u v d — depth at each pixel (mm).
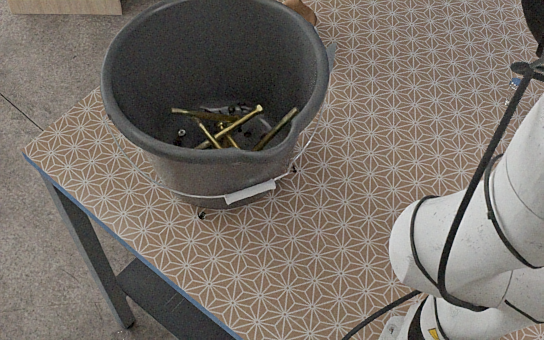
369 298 1044
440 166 1184
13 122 2355
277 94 1178
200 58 1168
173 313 1712
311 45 1022
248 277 1064
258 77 1186
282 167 1078
